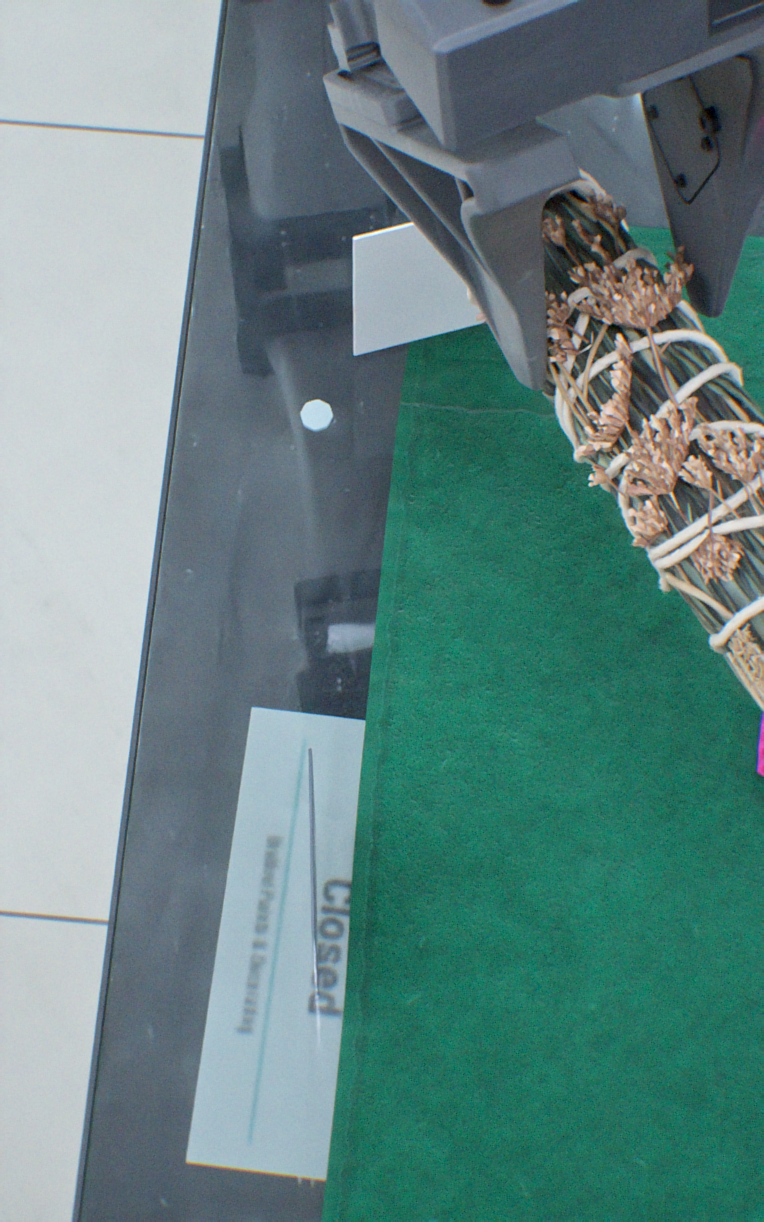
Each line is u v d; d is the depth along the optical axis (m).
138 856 0.937
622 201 1.018
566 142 0.567
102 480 2.087
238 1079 0.911
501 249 0.617
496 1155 0.890
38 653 2.041
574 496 0.966
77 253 2.151
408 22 0.503
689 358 0.665
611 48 0.510
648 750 0.935
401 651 0.948
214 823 0.941
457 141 0.512
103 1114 0.908
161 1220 0.896
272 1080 0.910
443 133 0.511
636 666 0.945
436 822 0.927
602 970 0.909
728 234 0.654
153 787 0.945
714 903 0.916
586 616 0.951
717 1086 0.896
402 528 0.963
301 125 1.030
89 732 2.020
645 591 0.954
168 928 0.929
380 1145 0.891
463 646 0.948
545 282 0.681
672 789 0.930
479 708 0.940
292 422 0.990
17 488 2.085
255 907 0.930
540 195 0.570
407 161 0.639
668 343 0.662
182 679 0.958
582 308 0.668
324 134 1.029
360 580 0.969
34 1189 1.910
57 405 2.108
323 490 0.981
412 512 0.965
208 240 1.015
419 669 0.945
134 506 2.079
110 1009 0.920
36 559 2.066
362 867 0.922
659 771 0.932
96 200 2.166
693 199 0.664
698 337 0.669
